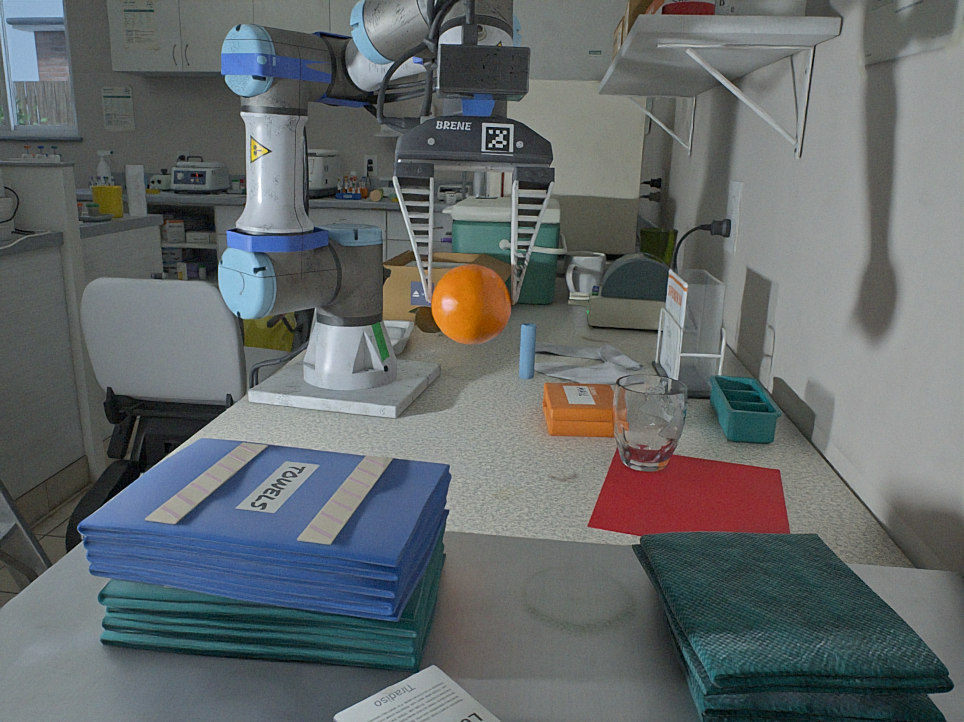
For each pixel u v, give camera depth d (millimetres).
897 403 671
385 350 998
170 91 4711
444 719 341
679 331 1014
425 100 772
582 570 522
